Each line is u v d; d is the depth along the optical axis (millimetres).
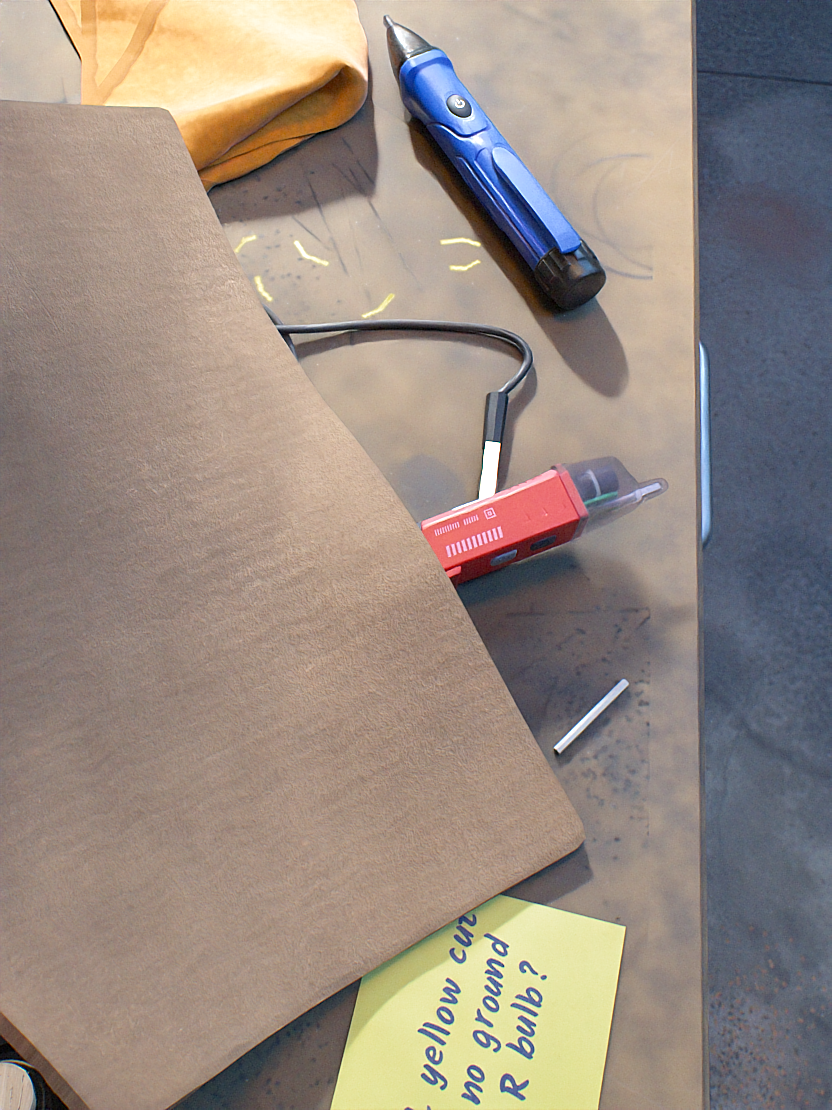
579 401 628
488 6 746
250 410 568
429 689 540
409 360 636
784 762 1480
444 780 531
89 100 701
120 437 524
